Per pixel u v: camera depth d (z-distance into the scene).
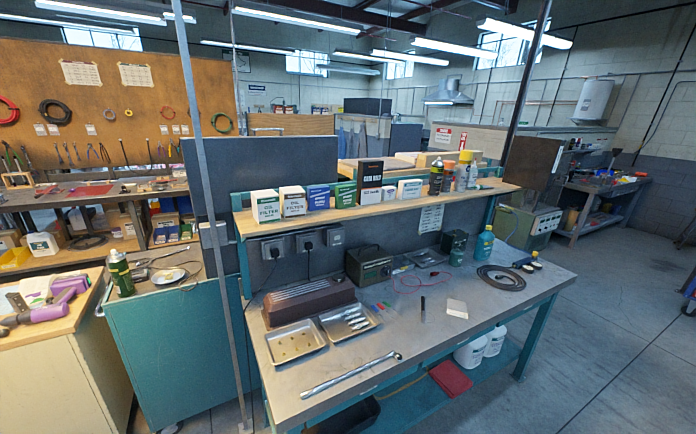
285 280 1.389
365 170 1.179
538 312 1.734
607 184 3.562
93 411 1.214
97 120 2.982
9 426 1.076
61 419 1.160
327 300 1.210
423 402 1.536
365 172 1.183
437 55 7.722
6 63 2.546
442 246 1.785
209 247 1.112
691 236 4.135
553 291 1.492
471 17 6.258
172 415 1.419
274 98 9.311
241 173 1.131
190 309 1.258
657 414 1.740
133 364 1.223
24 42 2.552
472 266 1.630
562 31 5.142
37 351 1.029
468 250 1.817
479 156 1.856
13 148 2.761
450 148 4.044
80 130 2.947
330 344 1.055
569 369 2.025
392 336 1.104
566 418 1.696
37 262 2.666
